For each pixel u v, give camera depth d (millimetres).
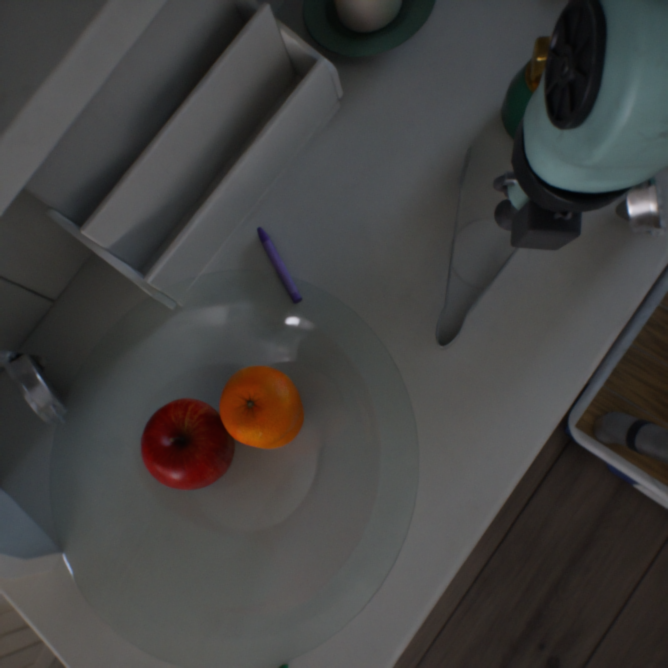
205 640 475
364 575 459
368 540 465
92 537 519
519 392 466
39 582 521
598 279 473
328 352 511
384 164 543
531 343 473
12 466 556
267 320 532
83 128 479
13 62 208
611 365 1051
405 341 498
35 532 520
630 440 914
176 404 455
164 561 499
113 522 518
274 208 559
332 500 479
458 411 473
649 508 1106
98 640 495
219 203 503
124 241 517
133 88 495
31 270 540
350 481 480
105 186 535
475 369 478
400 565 455
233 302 544
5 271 517
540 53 433
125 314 568
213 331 542
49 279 564
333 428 493
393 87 561
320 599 462
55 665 1296
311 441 495
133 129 521
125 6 210
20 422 565
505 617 1117
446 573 446
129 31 217
